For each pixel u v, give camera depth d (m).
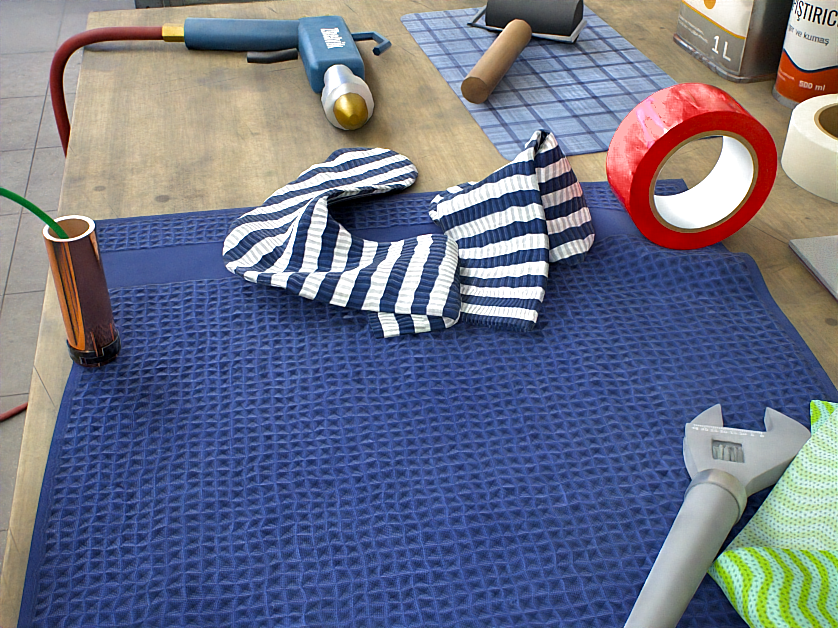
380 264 0.601
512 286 0.601
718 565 0.424
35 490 0.483
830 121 0.759
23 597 0.430
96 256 0.521
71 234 0.528
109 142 0.773
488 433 0.513
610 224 0.663
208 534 0.458
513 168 0.619
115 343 0.552
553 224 0.634
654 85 0.864
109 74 0.875
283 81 0.866
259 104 0.829
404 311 0.578
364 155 0.746
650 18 0.995
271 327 0.583
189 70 0.883
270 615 0.423
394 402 0.532
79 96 0.838
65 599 0.429
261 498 0.476
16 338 1.990
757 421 0.522
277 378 0.546
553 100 0.837
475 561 0.447
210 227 0.670
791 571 0.418
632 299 0.608
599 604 0.429
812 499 0.463
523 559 0.448
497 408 0.529
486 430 0.515
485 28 0.914
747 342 0.575
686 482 0.487
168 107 0.823
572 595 0.433
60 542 0.454
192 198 0.706
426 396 0.536
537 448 0.505
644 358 0.563
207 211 0.686
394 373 0.551
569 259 0.631
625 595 0.433
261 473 0.489
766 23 0.846
